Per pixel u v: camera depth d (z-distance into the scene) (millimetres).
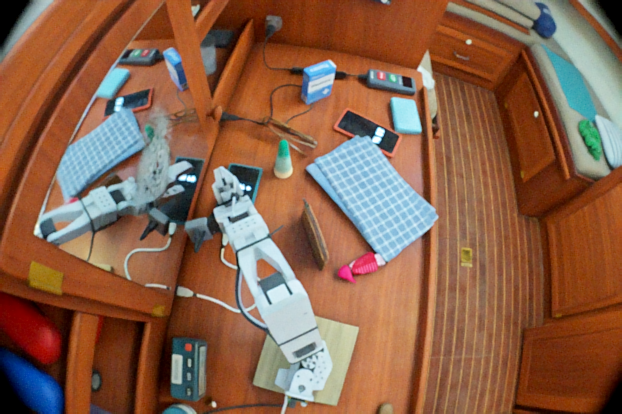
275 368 500
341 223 628
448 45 1709
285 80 757
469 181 1652
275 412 480
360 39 766
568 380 877
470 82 1968
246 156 664
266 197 634
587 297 1054
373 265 577
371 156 675
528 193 1525
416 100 777
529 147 1526
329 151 688
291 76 765
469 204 1596
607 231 992
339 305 567
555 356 1028
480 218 1571
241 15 724
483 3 1375
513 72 1700
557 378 955
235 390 488
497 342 1318
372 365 529
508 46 1566
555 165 1288
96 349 434
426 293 575
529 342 1257
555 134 1267
